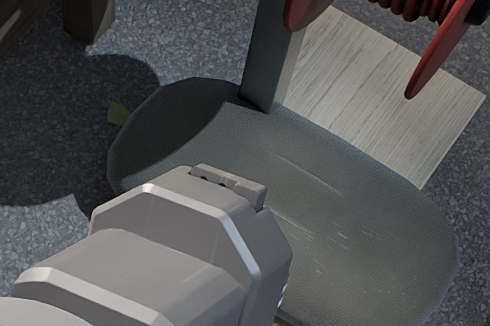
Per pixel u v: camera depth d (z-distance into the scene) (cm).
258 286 33.0
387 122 135.7
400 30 141.0
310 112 135.9
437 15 85.2
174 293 31.4
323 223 122.4
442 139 135.1
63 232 133.9
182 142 125.2
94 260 32.3
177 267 32.7
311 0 88.5
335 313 121.5
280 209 123.0
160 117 126.8
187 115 125.7
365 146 134.8
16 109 137.9
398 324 122.3
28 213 134.5
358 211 122.0
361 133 135.3
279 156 124.2
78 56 139.8
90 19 133.6
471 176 135.8
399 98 136.5
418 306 122.5
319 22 139.2
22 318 28.7
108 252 32.8
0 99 138.3
